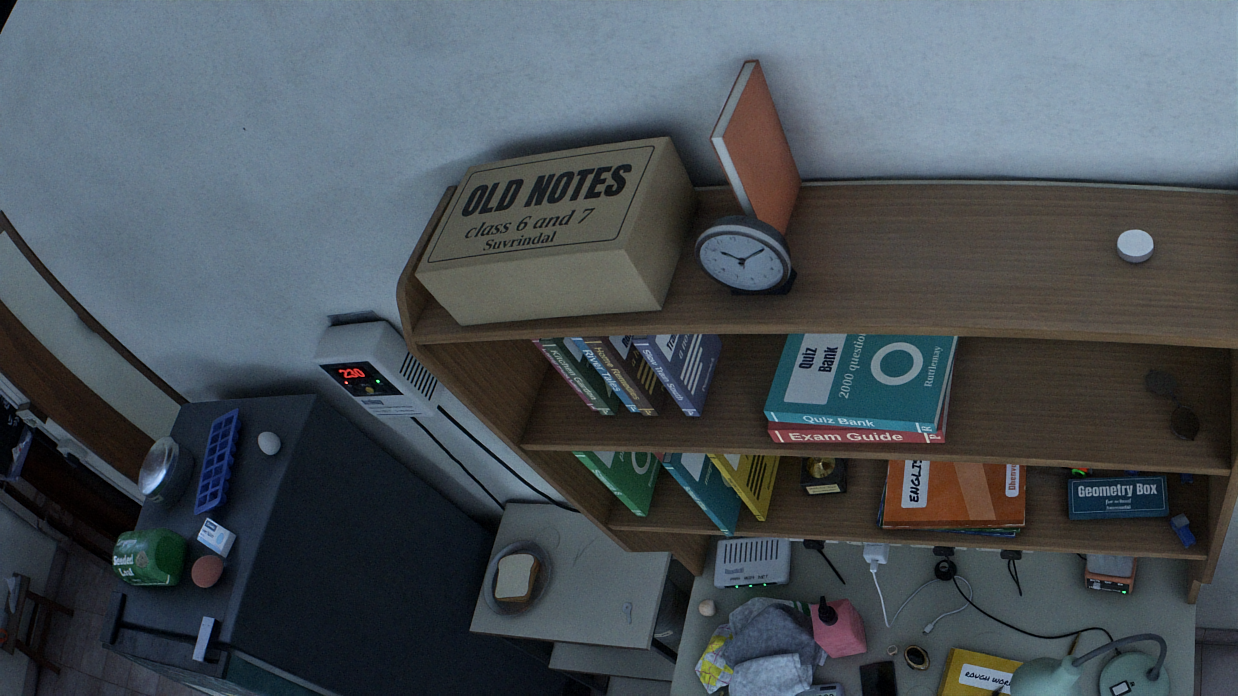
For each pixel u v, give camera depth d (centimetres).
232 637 119.9
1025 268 97.0
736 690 171.5
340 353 124.9
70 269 97.7
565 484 135.6
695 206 101.0
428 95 85.3
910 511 147.8
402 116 87.6
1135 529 149.7
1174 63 86.6
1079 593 189.1
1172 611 187.6
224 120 80.0
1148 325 94.0
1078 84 89.9
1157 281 96.3
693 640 184.4
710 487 138.7
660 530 150.5
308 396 138.9
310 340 132.5
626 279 89.7
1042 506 151.3
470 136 92.8
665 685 245.6
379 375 129.8
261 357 136.5
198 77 71.2
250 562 125.1
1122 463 120.5
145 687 249.9
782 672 175.3
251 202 96.4
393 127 89.1
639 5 78.2
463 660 193.1
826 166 101.9
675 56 85.1
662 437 122.2
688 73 87.5
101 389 176.9
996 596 188.7
